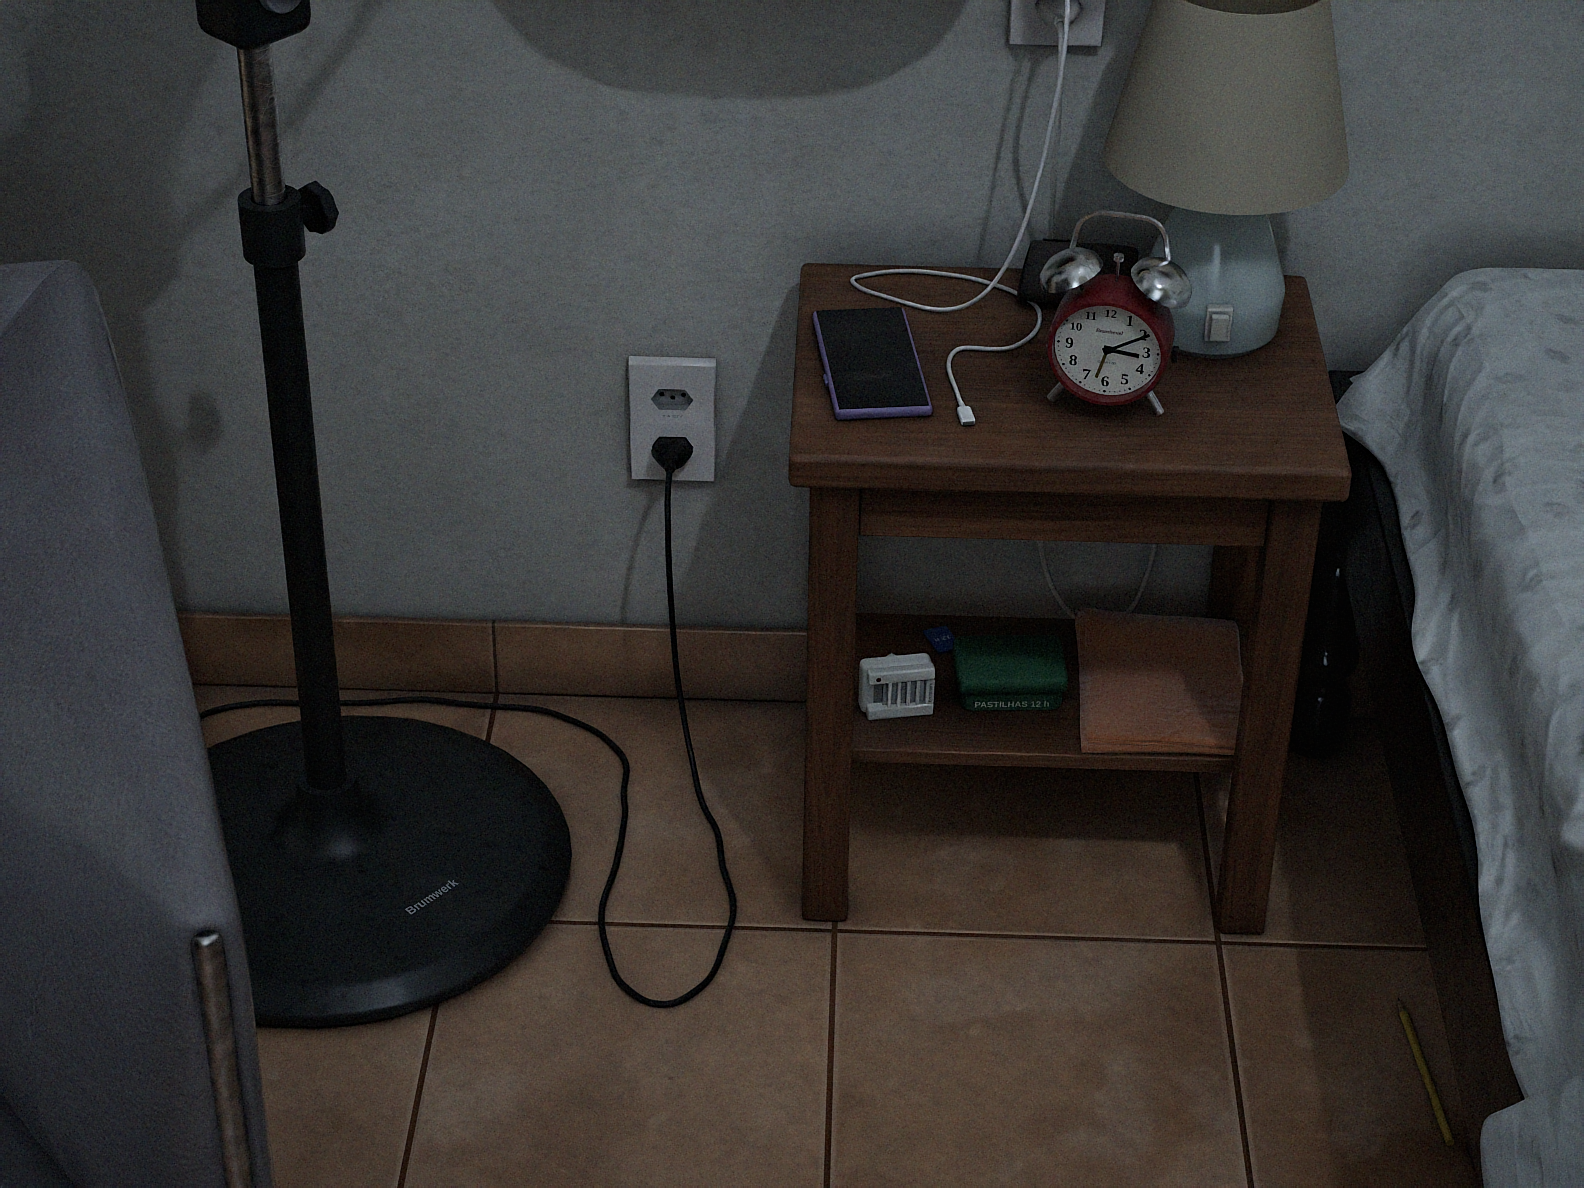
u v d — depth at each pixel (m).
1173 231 2.276
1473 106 2.355
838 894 2.433
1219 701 2.446
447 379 2.532
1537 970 1.837
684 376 2.509
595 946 2.423
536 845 2.482
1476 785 2.004
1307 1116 2.270
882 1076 2.300
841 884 2.427
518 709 2.689
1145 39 2.193
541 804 2.533
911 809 2.578
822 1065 2.310
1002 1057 2.320
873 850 2.530
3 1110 1.607
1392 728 2.222
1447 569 2.198
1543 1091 1.690
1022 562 2.621
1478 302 2.314
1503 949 1.869
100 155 2.421
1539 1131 1.675
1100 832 2.554
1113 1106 2.276
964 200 2.418
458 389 2.538
